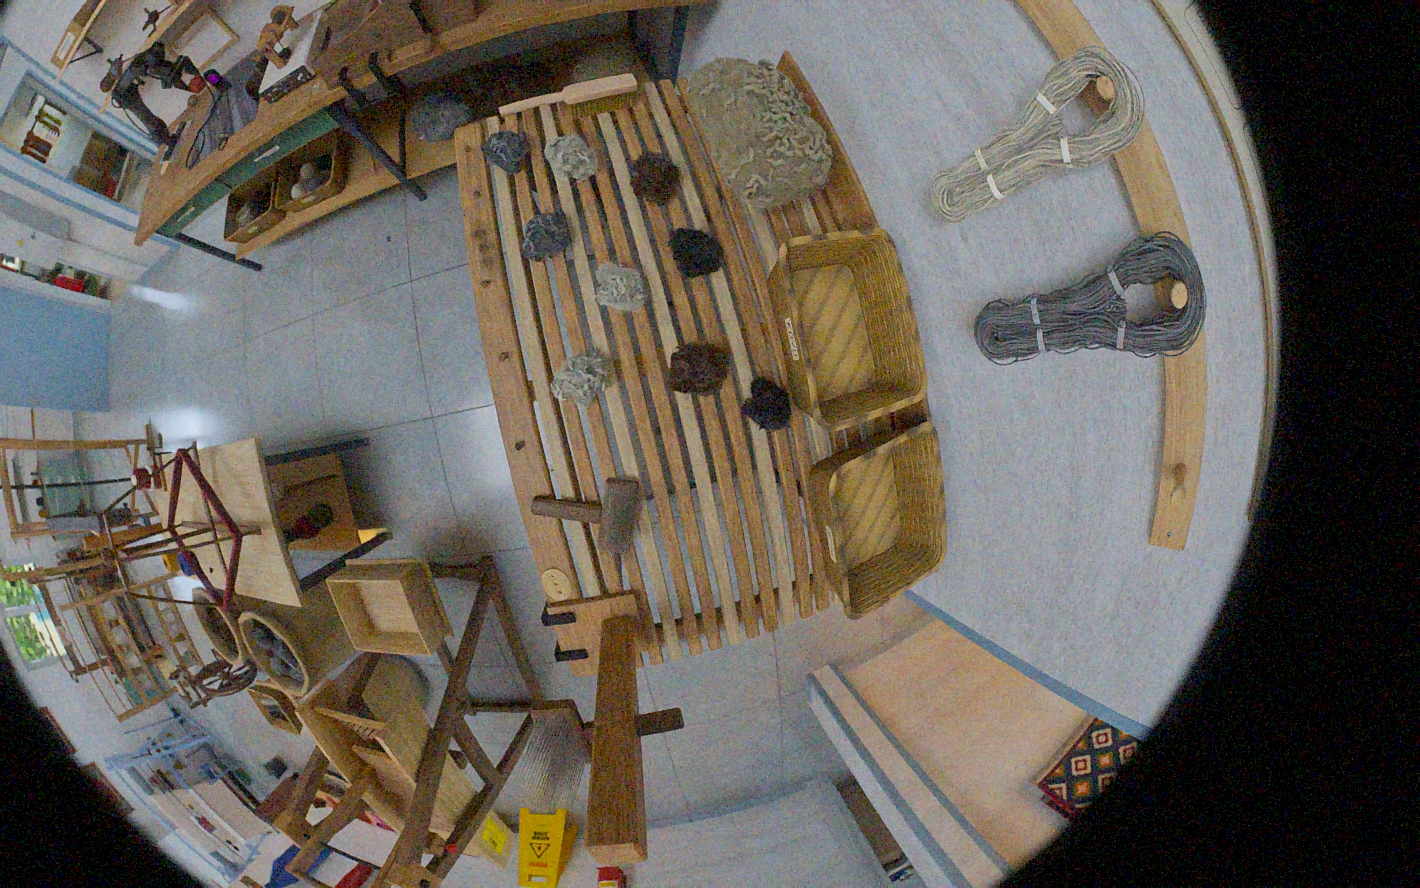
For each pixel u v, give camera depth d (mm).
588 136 703
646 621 568
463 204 692
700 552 585
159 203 761
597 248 668
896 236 550
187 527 702
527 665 1209
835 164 642
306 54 702
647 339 641
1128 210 109
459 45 772
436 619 880
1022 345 281
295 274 1533
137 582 1247
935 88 348
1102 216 151
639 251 666
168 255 1603
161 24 389
